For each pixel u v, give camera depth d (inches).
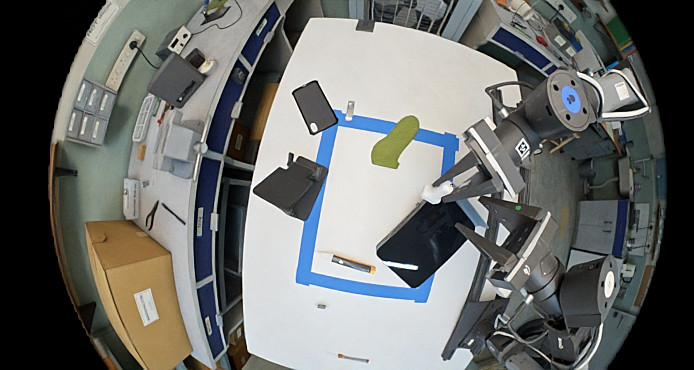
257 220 17.24
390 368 15.76
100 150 7.82
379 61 18.45
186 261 13.91
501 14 16.44
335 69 18.39
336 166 17.59
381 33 18.82
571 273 3.44
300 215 16.83
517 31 16.16
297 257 16.97
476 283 15.71
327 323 16.40
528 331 39.50
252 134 36.66
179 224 14.22
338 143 17.75
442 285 16.65
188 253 14.13
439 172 17.50
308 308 16.54
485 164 6.84
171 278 13.15
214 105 15.77
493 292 16.42
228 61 15.57
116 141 11.29
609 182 29.30
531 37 15.91
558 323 3.34
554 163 46.22
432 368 15.61
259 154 17.73
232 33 15.99
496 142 6.59
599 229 27.50
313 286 16.74
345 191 17.42
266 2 16.41
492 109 17.94
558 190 45.44
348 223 17.20
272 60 36.69
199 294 15.56
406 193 17.37
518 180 6.39
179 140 10.98
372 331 16.30
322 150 17.70
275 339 16.15
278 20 22.01
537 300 4.70
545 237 5.10
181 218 14.27
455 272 16.74
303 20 44.51
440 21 25.86
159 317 9.12
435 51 18.62
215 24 16.22
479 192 7.86
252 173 46.36
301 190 12.86
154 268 10.68
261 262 16.92
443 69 18.40
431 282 16.69
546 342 36.73
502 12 16.52
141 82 13.36
